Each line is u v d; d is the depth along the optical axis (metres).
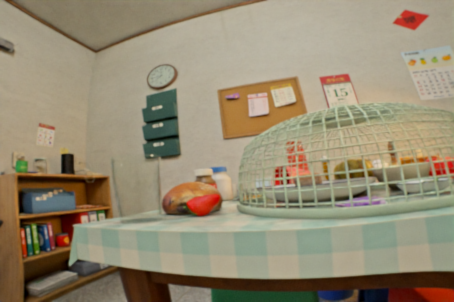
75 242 0.262
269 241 0.195
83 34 1.775
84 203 1.773
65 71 1.740
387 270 0.158
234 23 1.635
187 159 1.597
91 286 1.285
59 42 1.669
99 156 1.855
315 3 1.454
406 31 1.240
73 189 1.697
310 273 0.177
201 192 0.369
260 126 1.462
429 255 0.150
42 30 1.523
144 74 1.822
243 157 0.360
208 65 1.646
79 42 1.857
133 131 1.771
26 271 1.180
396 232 0.164
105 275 1.481
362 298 0.917
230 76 1.580
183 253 0.216
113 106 1.879
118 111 1.851
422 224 0.158
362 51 1.322
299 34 1.466
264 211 0.275
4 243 1.026
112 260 0.239
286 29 1.499
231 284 0.240
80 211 1.436
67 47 1.751
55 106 1.644
